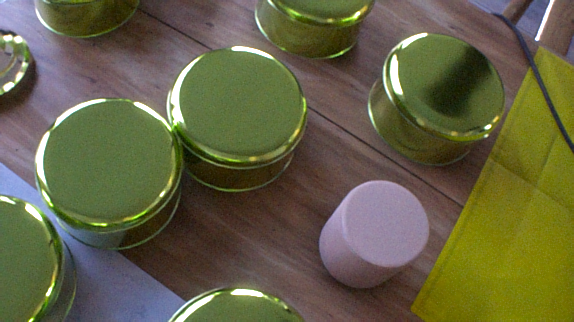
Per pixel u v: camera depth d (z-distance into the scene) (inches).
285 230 19.15
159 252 18.77
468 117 17.86
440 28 23.12
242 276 18.47
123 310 17.91
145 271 18.50
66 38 22.45
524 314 17.94
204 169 18.64
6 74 20.52
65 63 21.92
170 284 18.33
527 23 62.75
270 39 22.41
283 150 17.53
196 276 18.45
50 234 16.06
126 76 21.66
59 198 16.41
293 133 17.55
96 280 18.29
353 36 21.52
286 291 18.28
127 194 16.49
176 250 18.81
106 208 16.30
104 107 17.74
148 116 17.63
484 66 18.80
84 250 18.71
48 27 22.60
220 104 17.83
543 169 20.29
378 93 20.05
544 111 21.44
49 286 15.44
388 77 18.88
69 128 17.39
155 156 17.03
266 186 19.81
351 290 18.31
